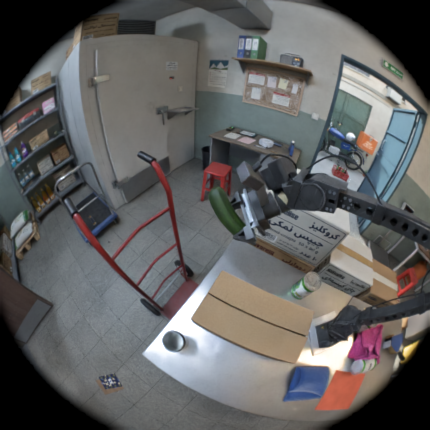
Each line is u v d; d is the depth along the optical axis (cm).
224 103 194.4
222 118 212.3
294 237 61.5
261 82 148.8
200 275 143.5
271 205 34.7
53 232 149.4
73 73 63.3
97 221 152.5
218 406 61.2
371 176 209.7
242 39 98.3
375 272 59.5
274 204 34.5
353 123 300.5
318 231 53.2
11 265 78.5
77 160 193.7
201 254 158.6
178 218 187.8
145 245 159.1
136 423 32.6
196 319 36.1
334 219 49.4
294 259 69.0
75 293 107.9
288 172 31.0
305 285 46.1
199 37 129.0
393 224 17.2
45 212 170.6
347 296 51.5
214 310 37.7
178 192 219.4
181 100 190.3
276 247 71.5
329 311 47.9
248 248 67.6
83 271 126.2
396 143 120.2
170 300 123.6
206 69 166.9
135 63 97.7
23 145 85.3
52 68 62.4
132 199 204.3
